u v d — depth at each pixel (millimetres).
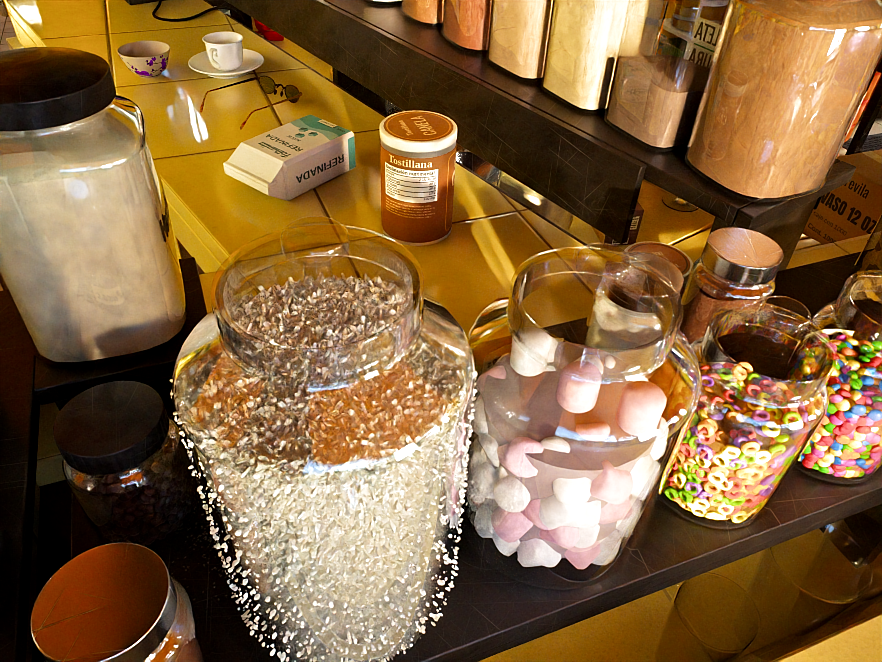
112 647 366
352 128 1209
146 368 622
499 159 1045
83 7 1678
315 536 358
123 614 380
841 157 2282
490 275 888
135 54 1366
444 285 868
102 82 513
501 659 694
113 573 398
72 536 548
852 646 532
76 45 1477
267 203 1006
